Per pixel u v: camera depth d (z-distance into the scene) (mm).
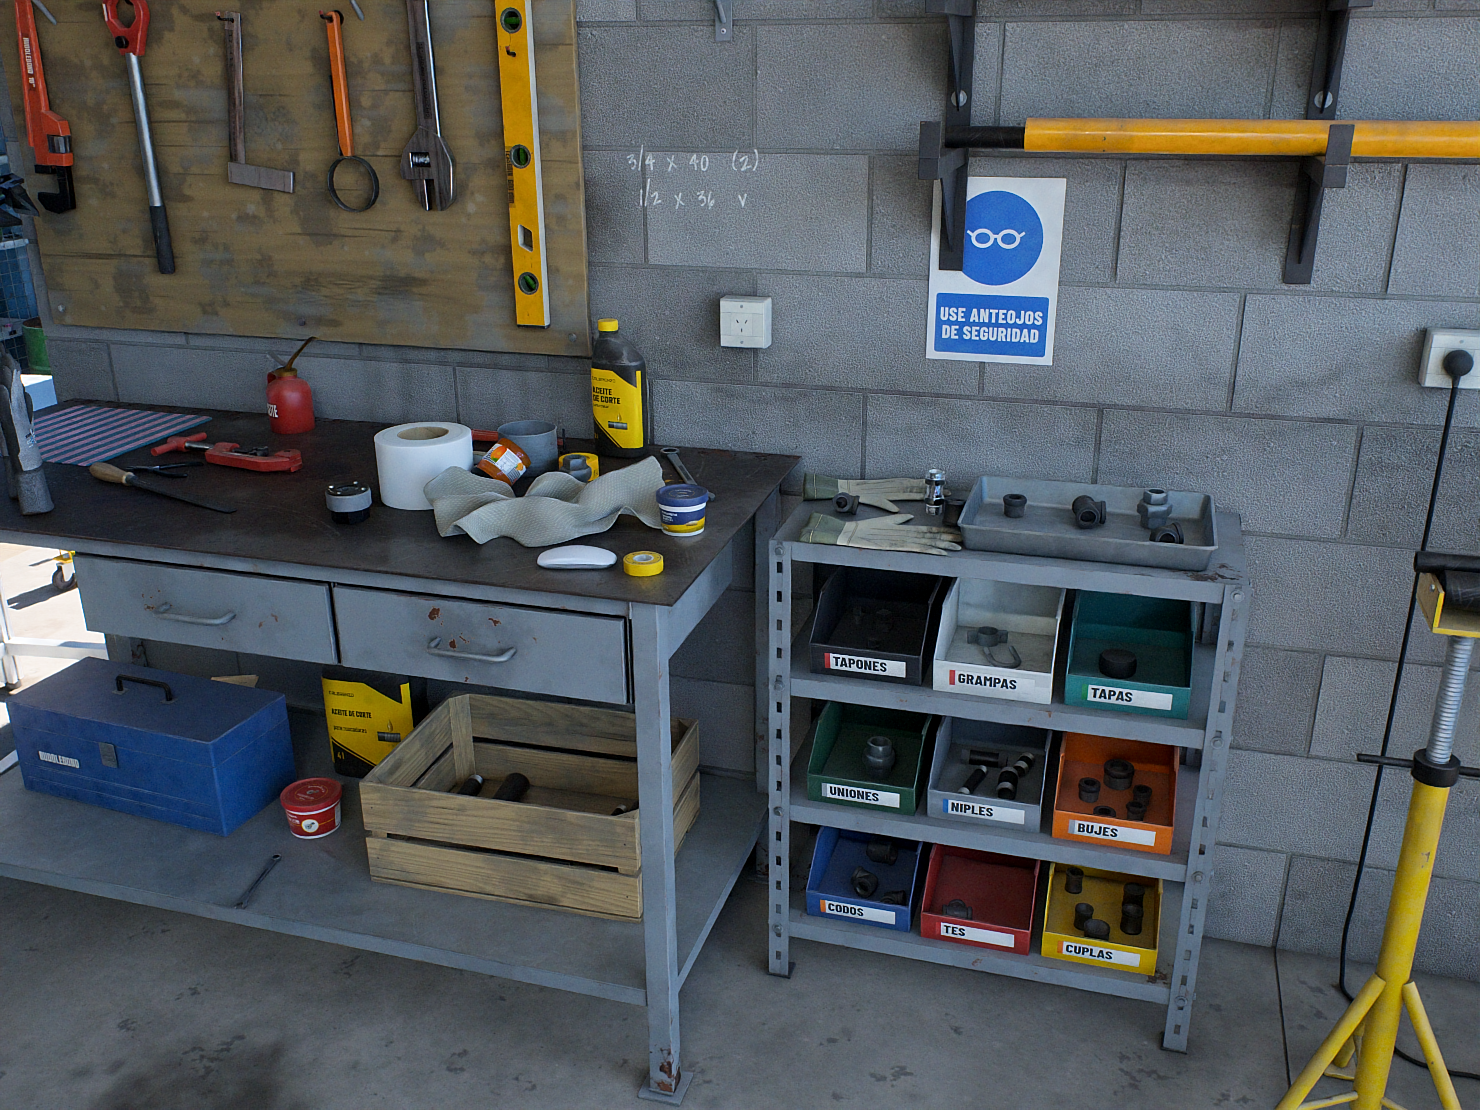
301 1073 2185
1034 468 2282
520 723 2572
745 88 2200
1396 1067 2178
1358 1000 1877
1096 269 2138
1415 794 1766
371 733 2623
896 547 2042
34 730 2570
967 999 2340
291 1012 2323
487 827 2234
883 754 2321
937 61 2099
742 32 2170
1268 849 2406
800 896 2426
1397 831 2319
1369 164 1973
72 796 2597
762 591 2453
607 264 2382
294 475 2306
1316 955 2445
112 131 2557
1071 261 2145
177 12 2429
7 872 2416
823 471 2396
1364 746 2284
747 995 2355
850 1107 2106
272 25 2384
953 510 2136
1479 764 2237
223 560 2013
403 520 2084
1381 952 1864
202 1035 2270
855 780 2227
